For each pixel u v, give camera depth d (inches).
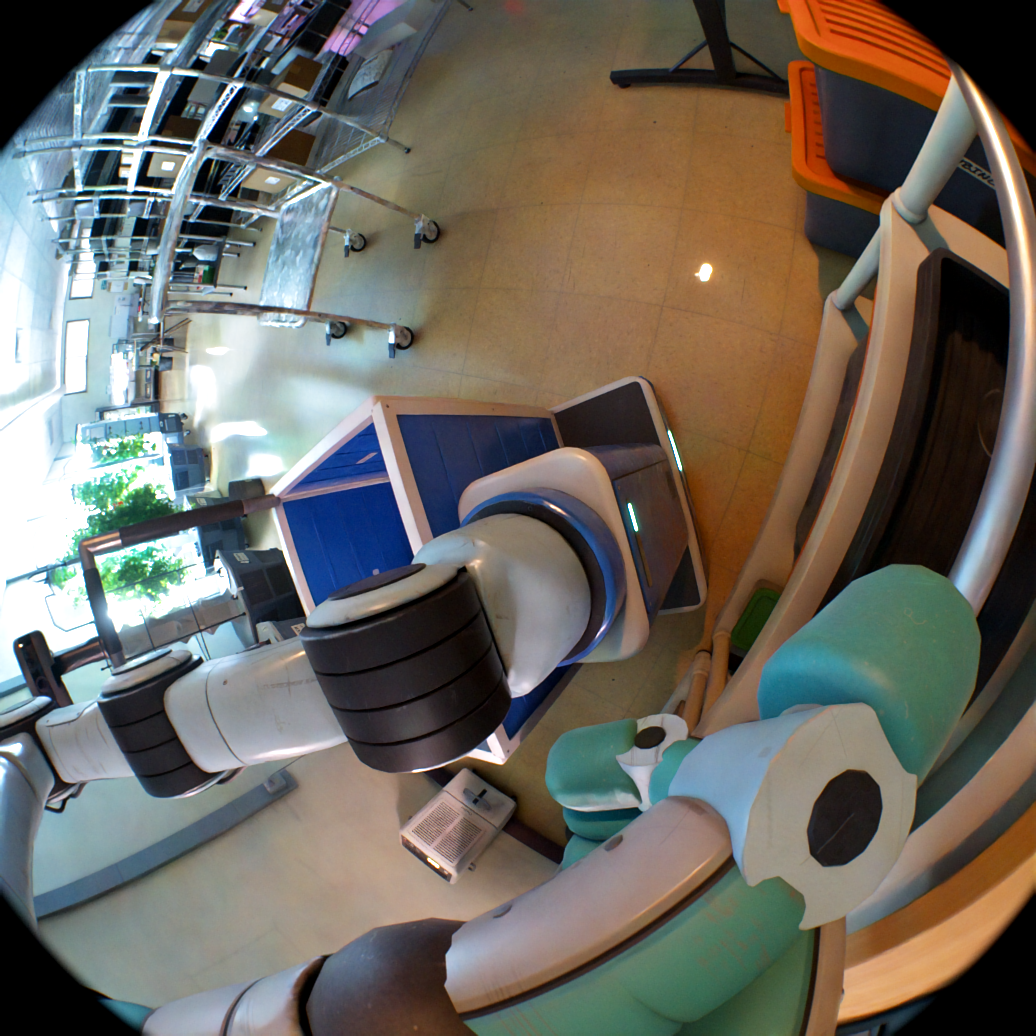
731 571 34.02
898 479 8.76
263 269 74.71
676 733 2.50
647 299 32.11
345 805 58.77
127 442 96.56
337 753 70.04
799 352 25.69
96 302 153.38
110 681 6.10
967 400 7.17
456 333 45.39
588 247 33.51
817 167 11.78
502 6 21.80
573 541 13.14
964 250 5.10
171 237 17.68
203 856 34.54
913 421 7.96
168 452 112.40
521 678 11.15
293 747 7.68
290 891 37.04
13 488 65.49
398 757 7.33
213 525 94.99
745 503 31.96
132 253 63.41
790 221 21.72
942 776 9.60
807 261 22.36
